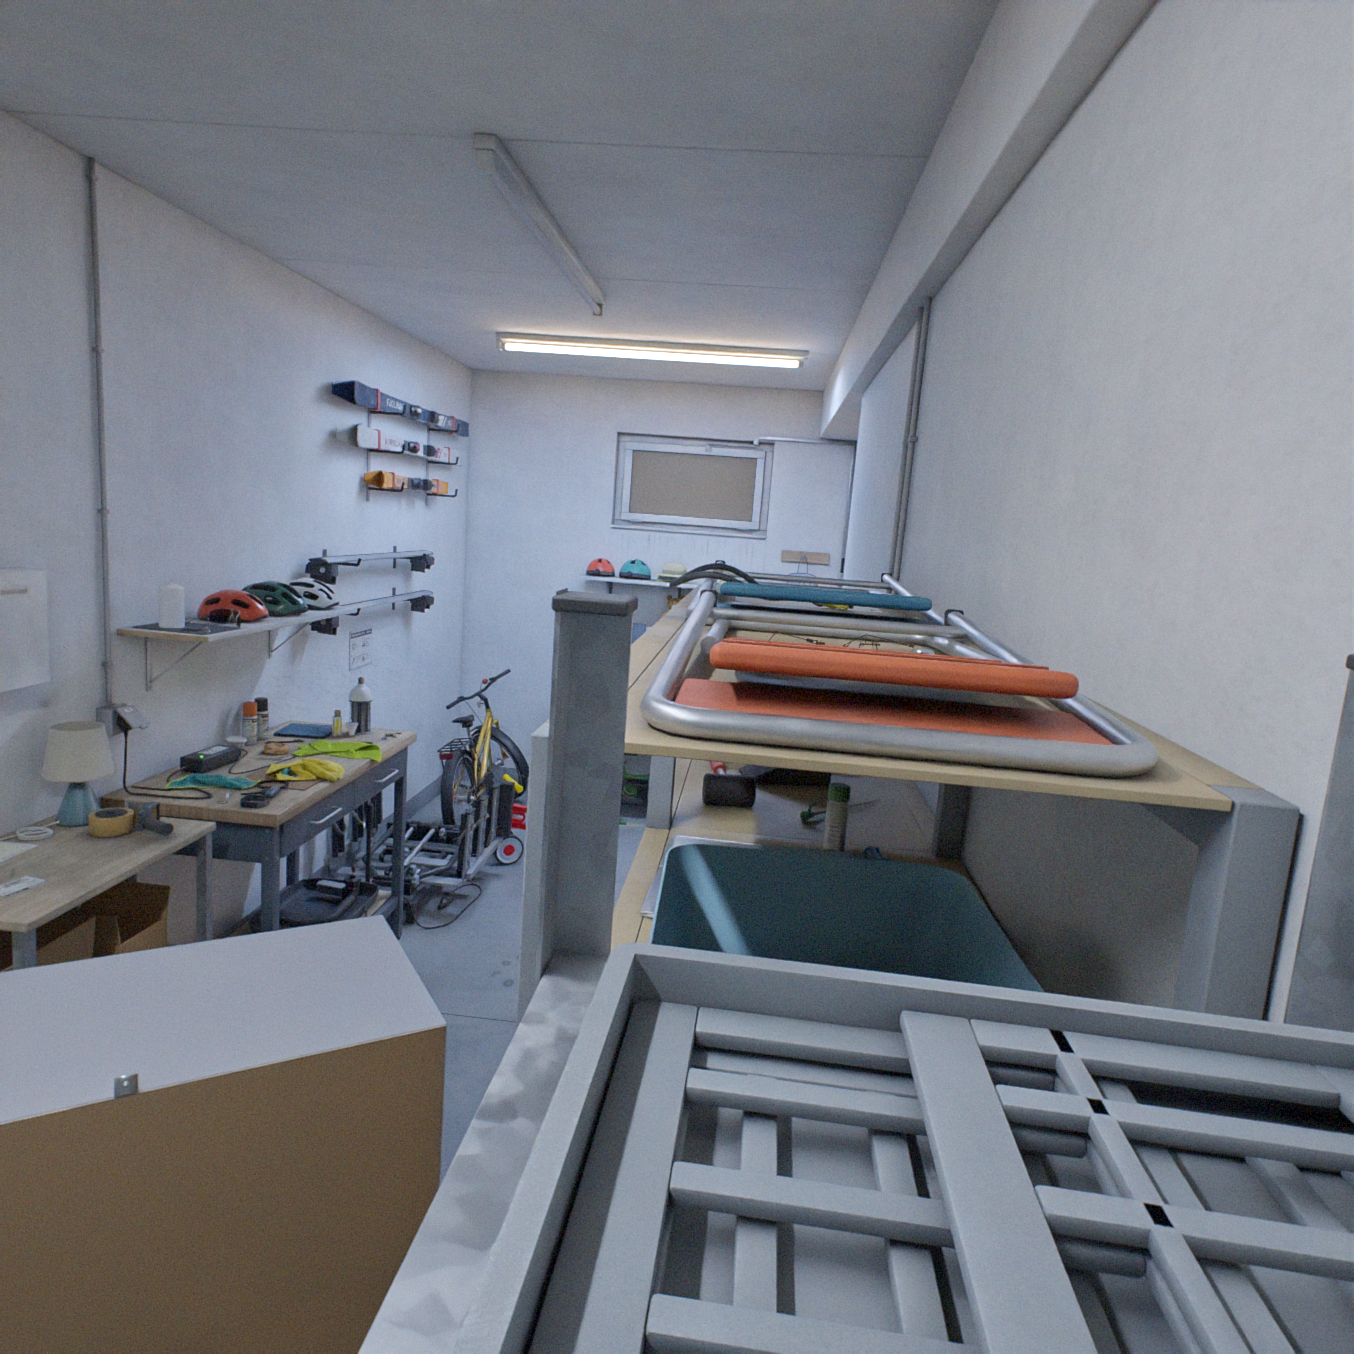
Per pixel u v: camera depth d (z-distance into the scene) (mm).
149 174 2686
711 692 746
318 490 4050
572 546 6055
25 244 2407
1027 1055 399
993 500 1480
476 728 5884
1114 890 884
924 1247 313
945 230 1809
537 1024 462
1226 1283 295
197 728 3317
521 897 4523
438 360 5345
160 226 2906
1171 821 704
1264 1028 413
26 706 2534
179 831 2601
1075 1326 260
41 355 2485
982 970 912
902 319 2493
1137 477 916
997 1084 402
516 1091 408
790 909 1059
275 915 2892
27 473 2470
